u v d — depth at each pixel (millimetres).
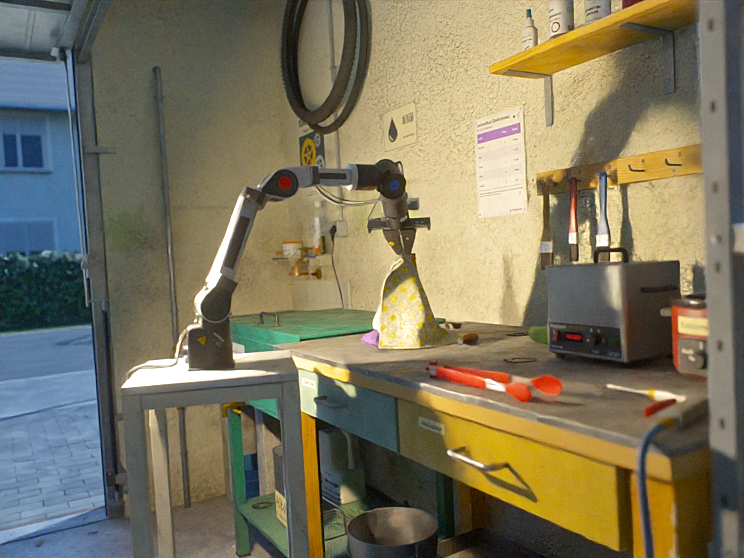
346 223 2686
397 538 1721
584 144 1608
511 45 1799
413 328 1529
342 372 1377
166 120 2915
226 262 1286
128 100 2834
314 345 1670
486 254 1951
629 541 801
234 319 2378
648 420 817
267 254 3168
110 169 2798
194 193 2985
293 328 1969
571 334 1242
